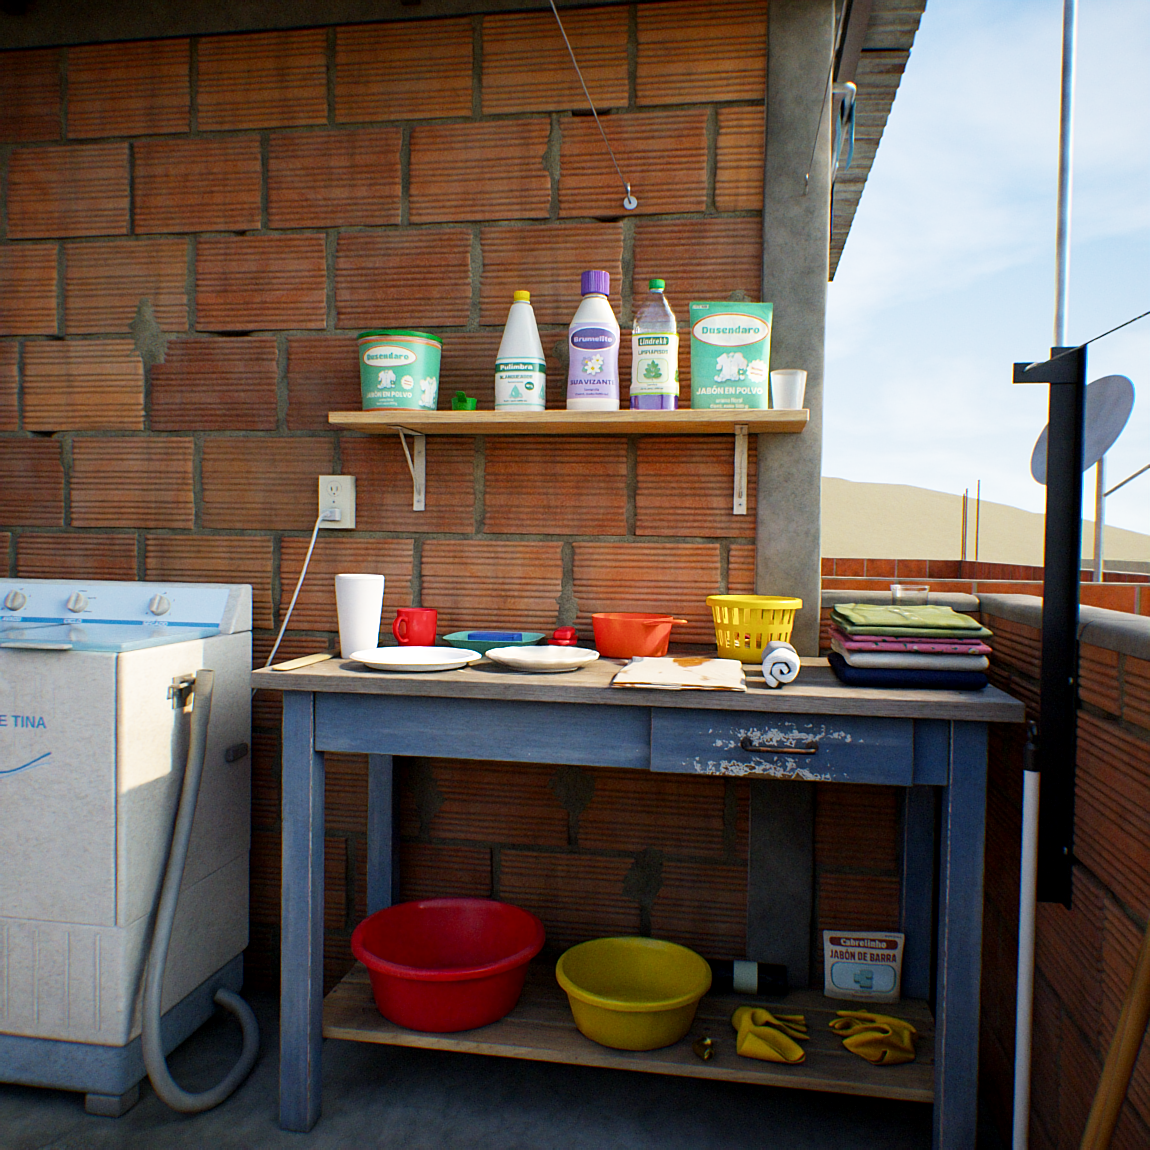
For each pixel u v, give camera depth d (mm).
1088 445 4135
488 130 2038
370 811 2037
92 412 2210
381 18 2069
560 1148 1637
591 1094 1798
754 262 1957
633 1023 1625
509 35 2025
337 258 2106
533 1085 1825
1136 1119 1129
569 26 2005
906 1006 1825
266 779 2162
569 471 2029
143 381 2192
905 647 1527
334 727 1644
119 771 1665
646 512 2005
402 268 2082
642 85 1982
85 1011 1689
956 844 1472
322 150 2102
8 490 2254
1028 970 1269
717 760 1518
